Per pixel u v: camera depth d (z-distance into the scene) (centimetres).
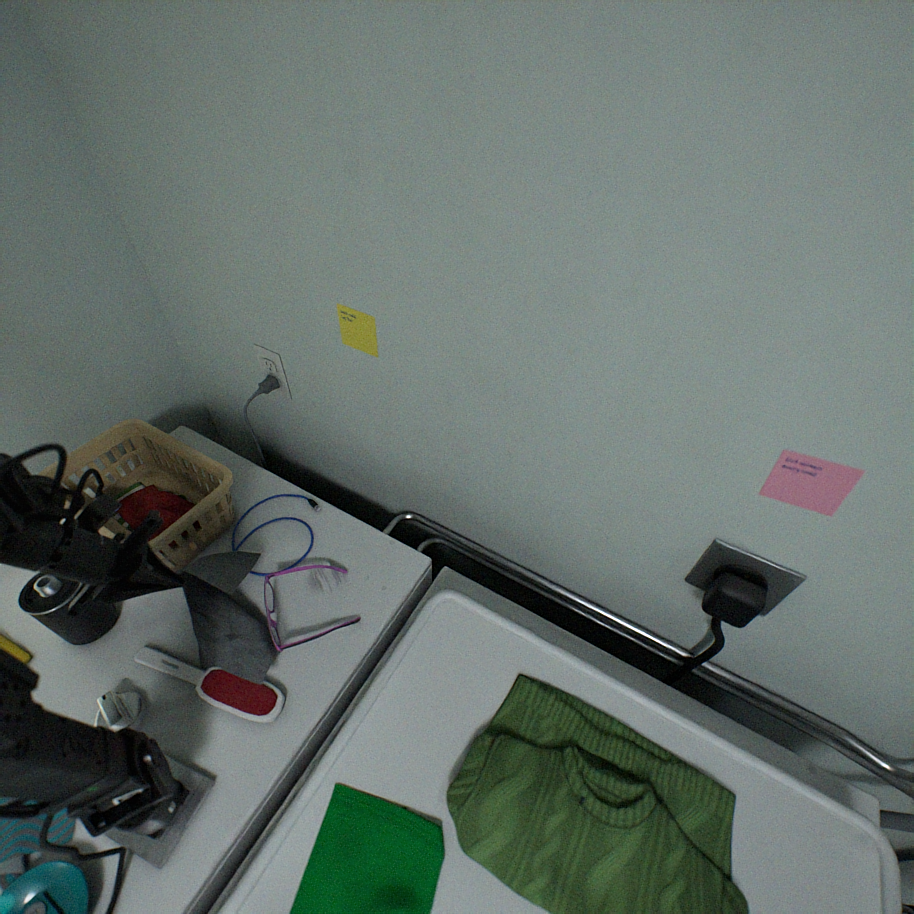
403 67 48.9
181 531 78.9
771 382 49.6
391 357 77.3
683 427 58.1
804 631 68.5
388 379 81.2
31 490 50.5
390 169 56.7
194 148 70.9
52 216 83.0
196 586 75.4
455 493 92.2
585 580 88.1
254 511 93.4
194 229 82.8
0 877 55.8
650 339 53.4
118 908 54.4
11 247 79.8
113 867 56.8
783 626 70.0
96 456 89.9
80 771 43.5
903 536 52.6
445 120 50.0
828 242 40.2
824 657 69.7
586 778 55.2
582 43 40.4
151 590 61.6
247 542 88.5
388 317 72.1
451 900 50.1
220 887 61.0
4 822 58.9
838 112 35.3
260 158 65.7
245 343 97.4
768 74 35.9
